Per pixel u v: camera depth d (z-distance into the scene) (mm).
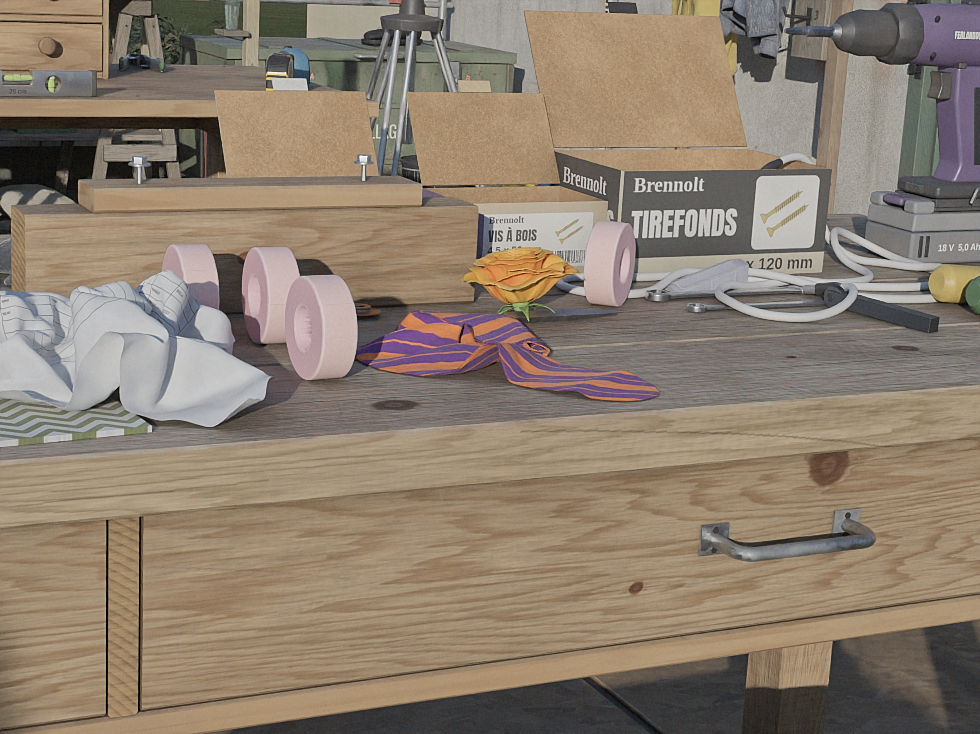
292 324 1229
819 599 1306
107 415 1095
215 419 1098
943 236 1781
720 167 1801
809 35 1701
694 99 1801
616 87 1767
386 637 1159
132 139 6838
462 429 1128
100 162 6722
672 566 1243
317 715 1154
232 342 1214
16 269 1353
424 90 7246
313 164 1603
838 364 1344
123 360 1087
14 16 3113
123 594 1077
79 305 1121
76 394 1079
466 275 1425
